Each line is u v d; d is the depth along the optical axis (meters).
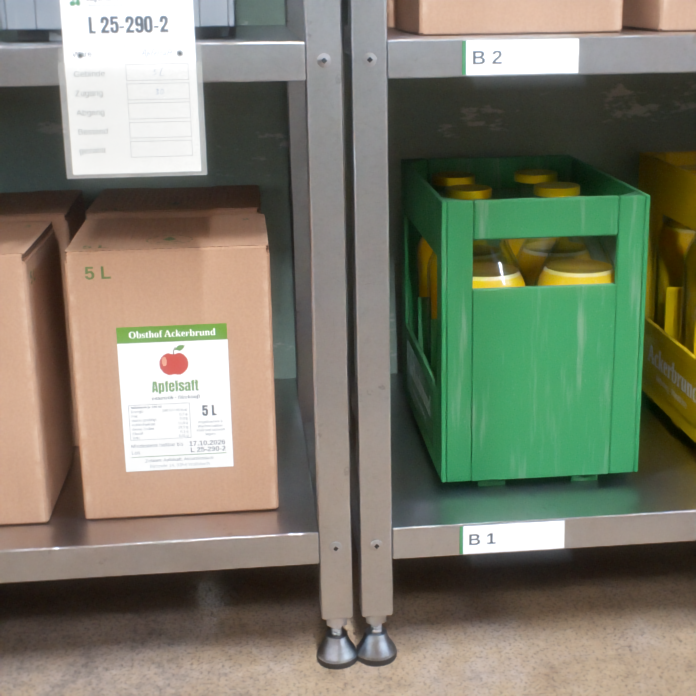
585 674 1.152
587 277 1.196
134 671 1.167
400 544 1.144
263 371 1.143
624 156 1.566
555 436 1.214
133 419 1.141
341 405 1.102
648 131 1.561
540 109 1.538
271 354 1.140
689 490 1.215
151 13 0.993
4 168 1.485
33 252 1.136
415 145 1.533
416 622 1.251
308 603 1.292
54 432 1.204
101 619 1.265
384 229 1.064
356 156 1.045
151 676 1.158
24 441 1.134
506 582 1.332
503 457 1.214
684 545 1.414
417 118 1.524
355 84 1.029
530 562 1.377
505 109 1.533
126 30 0.994
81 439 1.141
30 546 1.111
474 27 1.082
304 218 1.499
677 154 1.454
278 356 1.585
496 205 1.146
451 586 1.325
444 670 1.162
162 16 0.995
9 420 1.127
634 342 1.197
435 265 1.297
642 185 1.449
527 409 1.203
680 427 1.354
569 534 1.160
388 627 1.241
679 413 1.355
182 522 1.156
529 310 1.177
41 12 1.057
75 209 1.361
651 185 1.417
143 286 1.110
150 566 1.122
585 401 1.208
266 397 1.150
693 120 1.564
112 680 1.153
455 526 1.145
